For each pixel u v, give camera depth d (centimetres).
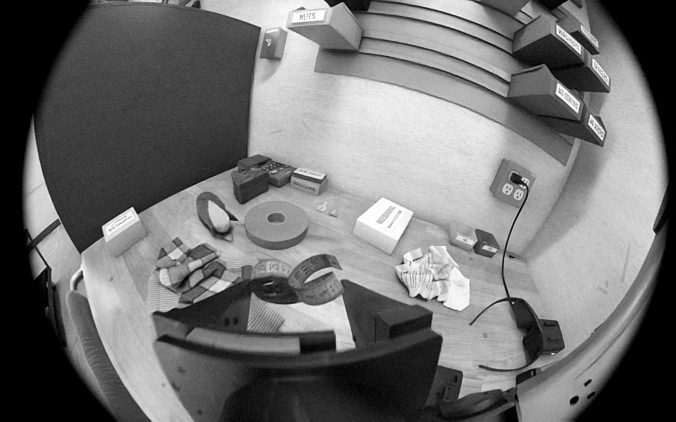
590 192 18.3
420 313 7.0
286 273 12.8
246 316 9.9
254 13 40.6
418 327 6.6
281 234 32.8
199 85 34.7
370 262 34.6
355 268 32.6
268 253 31.1
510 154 36.8
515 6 12.9
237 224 35.3
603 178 13.2
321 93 49.2
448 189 48.3
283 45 44.0
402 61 37.6
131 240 18.8
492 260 40.1
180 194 37.8
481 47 27.6
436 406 8.4
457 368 15.6
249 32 38.9
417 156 47.9
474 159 42.0
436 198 50.7
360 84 44.5
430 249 35.5
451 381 12.6
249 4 38.6
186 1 37.6
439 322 23.7
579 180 23.3
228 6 40.0
